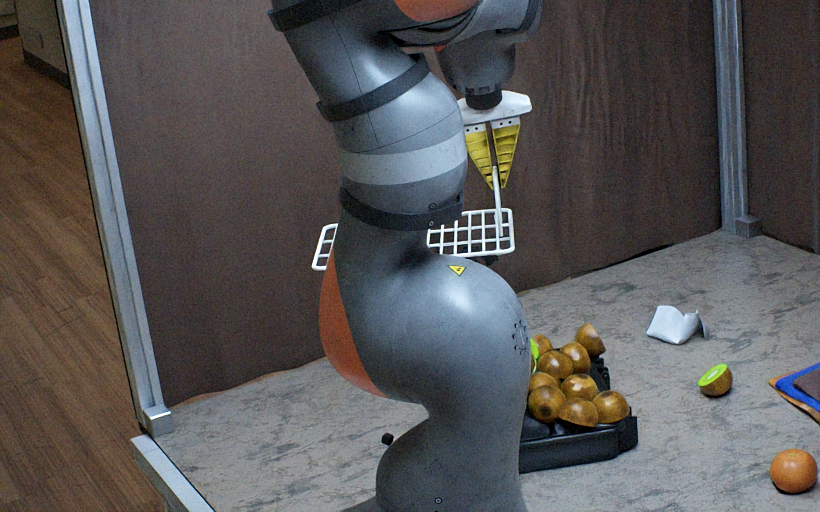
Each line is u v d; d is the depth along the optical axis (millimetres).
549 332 2412
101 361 4531
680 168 2699
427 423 1545
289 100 2251
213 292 2274
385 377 1501
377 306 1483
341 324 1512
